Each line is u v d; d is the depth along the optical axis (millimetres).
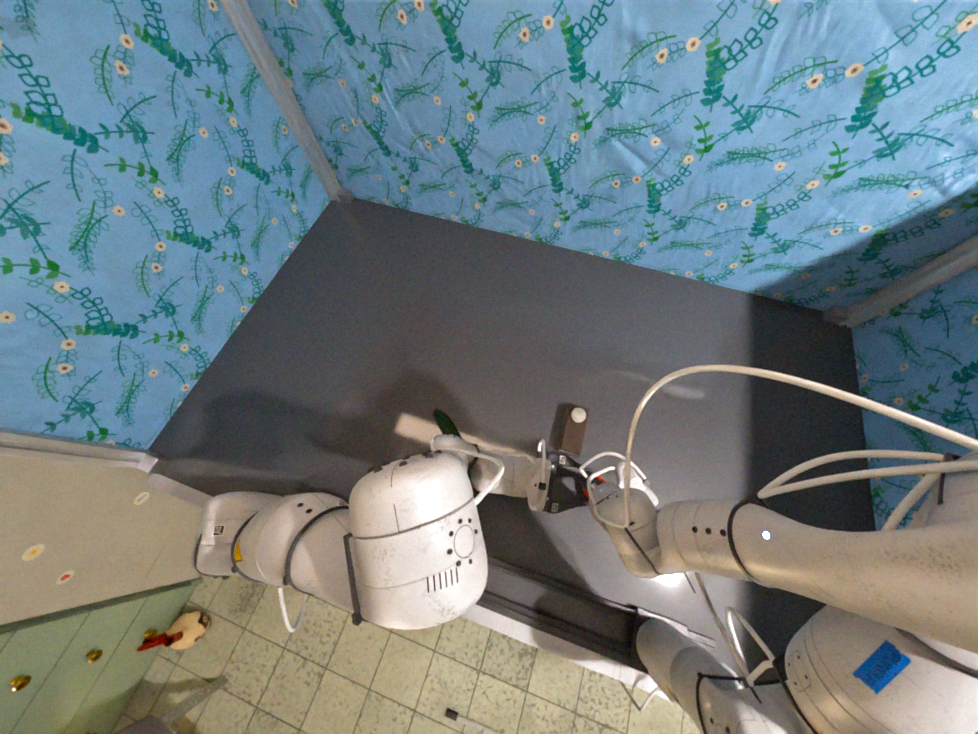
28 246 555
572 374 907
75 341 647
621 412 862
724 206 802
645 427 845
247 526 354
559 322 974
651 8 546
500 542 743
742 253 899
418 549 205
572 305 998
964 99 520
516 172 900
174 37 657
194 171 760
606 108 697
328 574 268
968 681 212
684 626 655
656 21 558
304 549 292
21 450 589
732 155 700
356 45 740
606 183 846
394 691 1262
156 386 813
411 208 1153
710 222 850
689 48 575
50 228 574
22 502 772
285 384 903
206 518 446
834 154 641
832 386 885
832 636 264
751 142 668
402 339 956
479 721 1225
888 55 507
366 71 785
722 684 459
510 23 622
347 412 869
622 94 666
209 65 728
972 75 496
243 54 786
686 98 639
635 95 661
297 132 969
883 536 191
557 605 694
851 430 837
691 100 639
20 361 583
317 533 303
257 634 1339
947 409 677
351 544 294
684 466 805
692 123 672
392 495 209
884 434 785
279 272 1060
